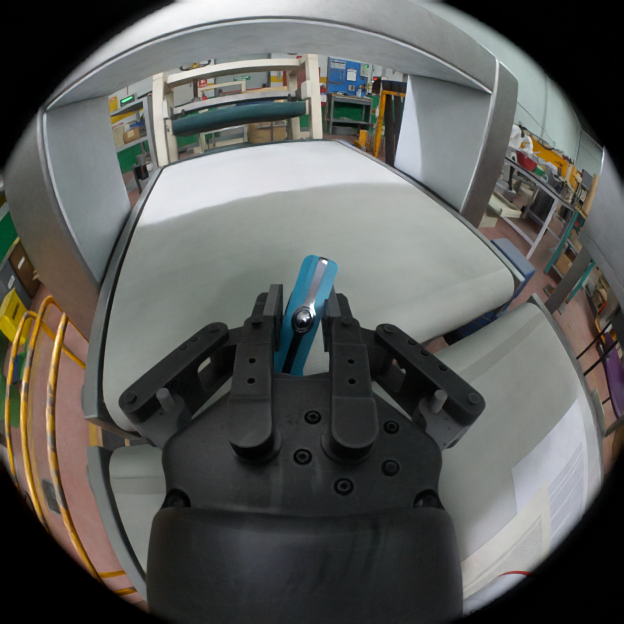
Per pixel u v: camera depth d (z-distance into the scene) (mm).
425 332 262
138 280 267
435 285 278
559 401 170
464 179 376
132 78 148
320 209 373
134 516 106
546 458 130
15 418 431
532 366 206
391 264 296
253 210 367
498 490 126
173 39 74
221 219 350
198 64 604
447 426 69
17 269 819
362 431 55
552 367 202
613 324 235
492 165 335
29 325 924
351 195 415
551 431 149
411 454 56
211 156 604
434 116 356
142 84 1743
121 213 349
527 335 235
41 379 733
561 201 1025
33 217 123
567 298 1302
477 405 66
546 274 1550
